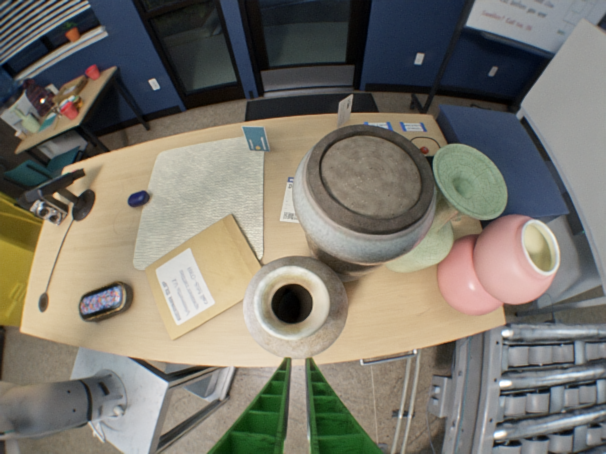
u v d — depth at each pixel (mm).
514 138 519
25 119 1010
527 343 539
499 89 1869
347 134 215
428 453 920
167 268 436
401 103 1976
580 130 661
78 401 330
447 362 1139
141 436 428
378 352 381
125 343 389
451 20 1297
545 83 789
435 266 437
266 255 460
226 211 497
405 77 1881
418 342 383
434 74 1820
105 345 384
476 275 294
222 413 1074
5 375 1008
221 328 406
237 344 394
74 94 1195
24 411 206
